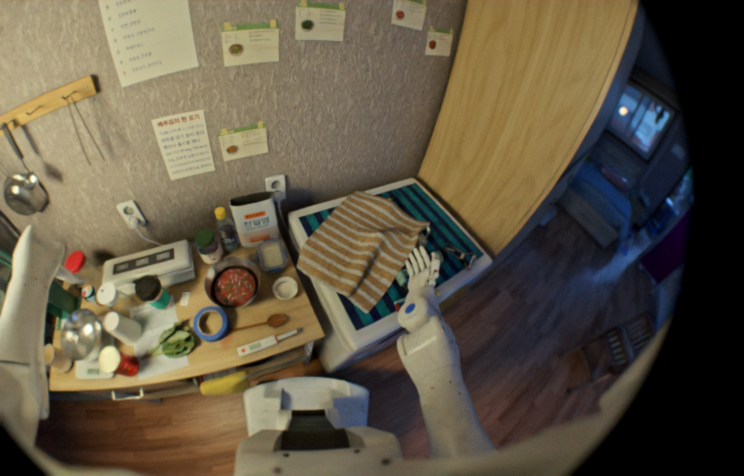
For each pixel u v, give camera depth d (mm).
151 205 710
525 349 1086
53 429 523
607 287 1255
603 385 633
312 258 754
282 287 744
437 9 617
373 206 912
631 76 1418
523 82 543
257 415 710
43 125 389
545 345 1063
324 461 126
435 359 302
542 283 1457
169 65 479
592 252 1616
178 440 763
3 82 259
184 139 622
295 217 888
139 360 511
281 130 737
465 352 1164
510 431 705
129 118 512
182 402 935
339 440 254
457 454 152
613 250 1581
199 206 799
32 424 66
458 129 865
